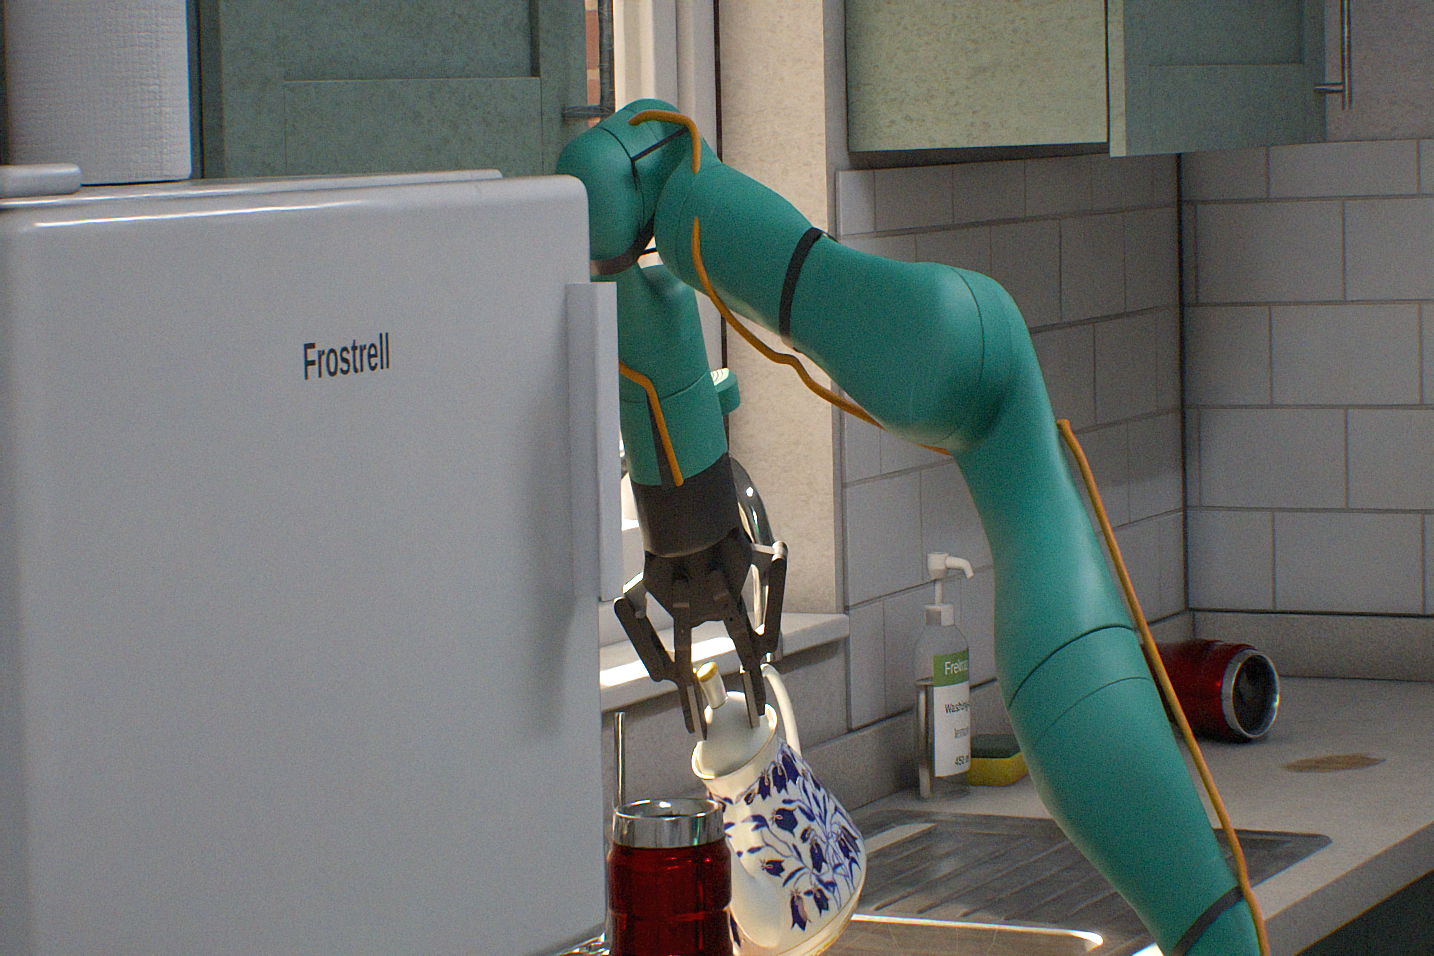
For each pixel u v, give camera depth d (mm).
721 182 2607
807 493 3994
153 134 2268
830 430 3976
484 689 2197
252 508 1992
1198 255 4823
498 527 2209
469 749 2182
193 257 1945
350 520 2073
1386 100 4698
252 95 2511
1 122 2570
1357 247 4720
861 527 4024
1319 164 4738
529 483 2240
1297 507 4779
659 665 2797
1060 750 2366
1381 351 4713
